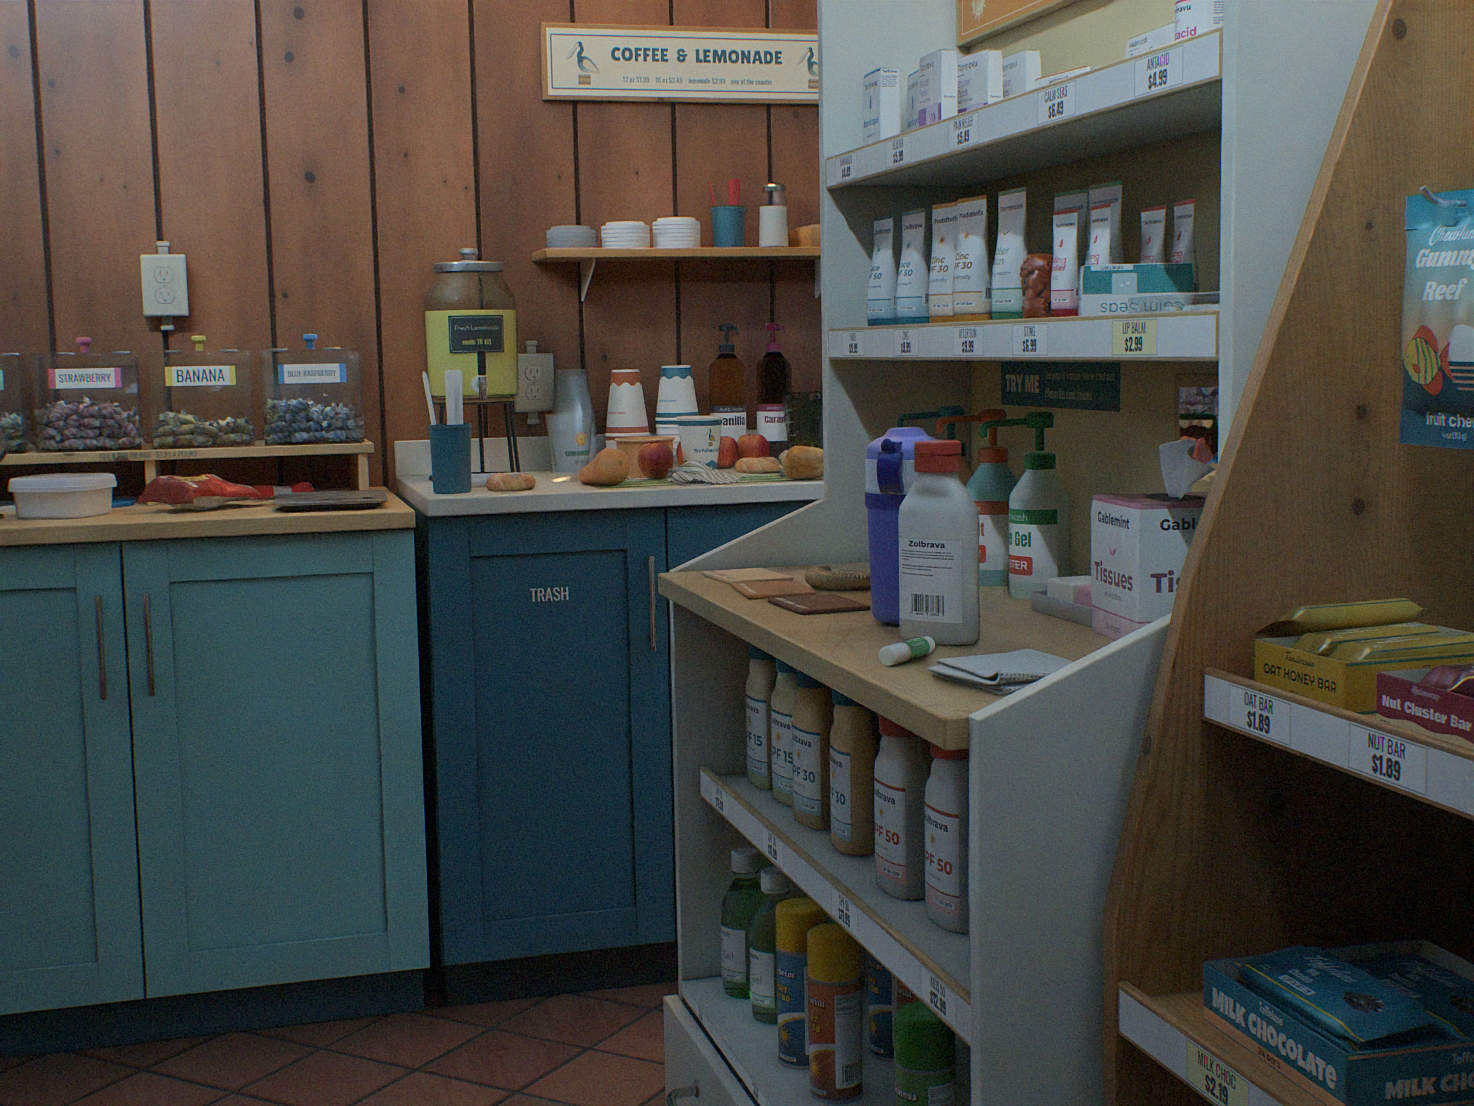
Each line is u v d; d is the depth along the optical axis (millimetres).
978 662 1454
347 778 3148
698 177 3779
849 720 1848
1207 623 1287
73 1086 2970
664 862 3305
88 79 3455
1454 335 1169
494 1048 3089
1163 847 1296
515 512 3146
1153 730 1290
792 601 1869
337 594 3112
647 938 3311
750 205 3814
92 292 3494
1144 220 1681
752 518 3283
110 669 3020
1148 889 1296
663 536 3243
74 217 3473
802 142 3829
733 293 3823
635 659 3253
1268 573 1296
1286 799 1318
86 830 3044
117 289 3505
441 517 3137
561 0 3670
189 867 3094
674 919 3342
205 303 3550
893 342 1978
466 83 3638
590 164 3718
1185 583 1288
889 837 1707
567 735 3242
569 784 3252
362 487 3400
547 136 3690
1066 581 1775
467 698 3180
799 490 3275
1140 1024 1264
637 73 3705
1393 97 1284
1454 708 1067
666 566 3265
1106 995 1309
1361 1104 1097
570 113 3697
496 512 3136
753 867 2157
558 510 3165
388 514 3088
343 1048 3103
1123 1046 1304
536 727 3226
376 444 3662
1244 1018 1206
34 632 2991
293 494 3266
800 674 1956
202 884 3102
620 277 3758
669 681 3285
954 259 1952
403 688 3150
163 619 3034
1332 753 1139
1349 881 1339
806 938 1934
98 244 3489
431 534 3135
